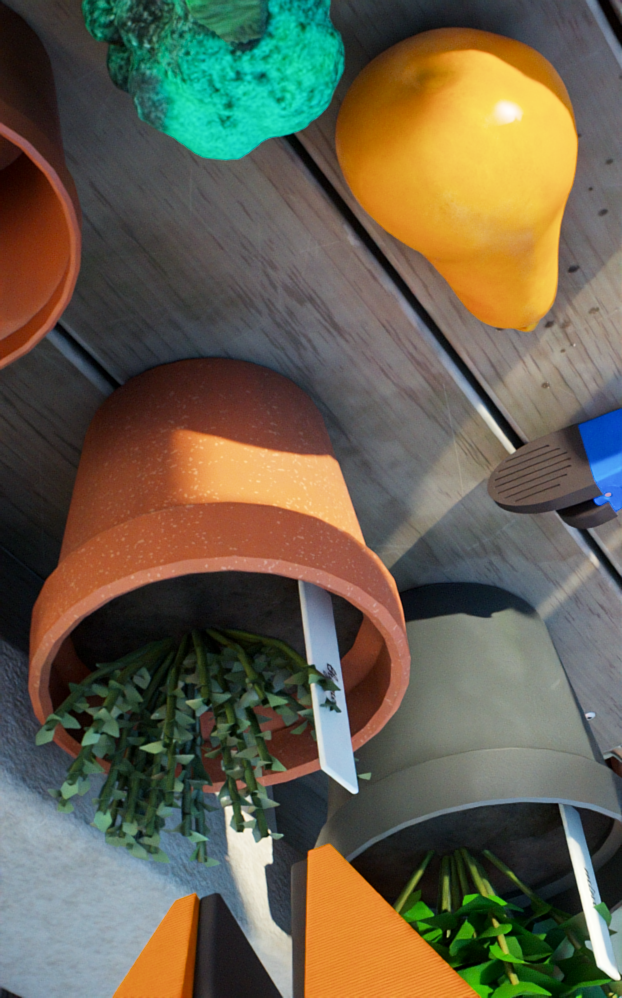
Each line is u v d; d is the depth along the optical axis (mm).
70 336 469
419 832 566
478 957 544
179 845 528
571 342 515
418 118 368
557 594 627
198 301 463
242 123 337
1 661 465
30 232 375
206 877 537
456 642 580
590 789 544
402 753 546
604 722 713
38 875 486
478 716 553
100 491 445
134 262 444
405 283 494
